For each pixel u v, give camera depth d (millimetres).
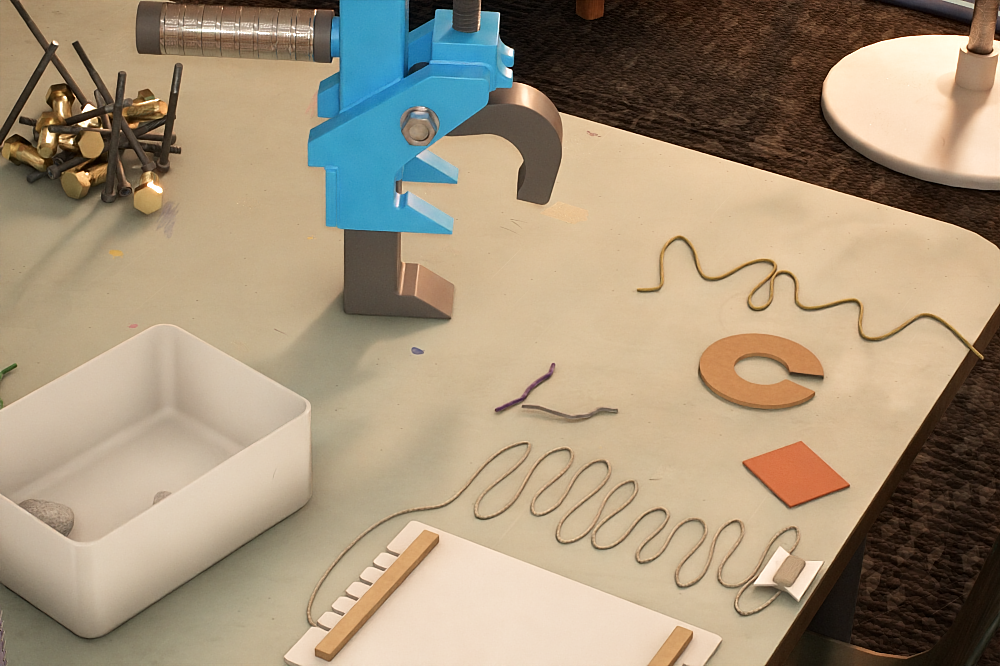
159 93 1836
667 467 1475
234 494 1366
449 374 1547
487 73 1481
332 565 1385
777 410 1528
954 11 3492
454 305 1613
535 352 1571
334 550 1398
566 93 3267
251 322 1587
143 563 1326
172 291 1614
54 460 1433
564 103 3244
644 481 1463
